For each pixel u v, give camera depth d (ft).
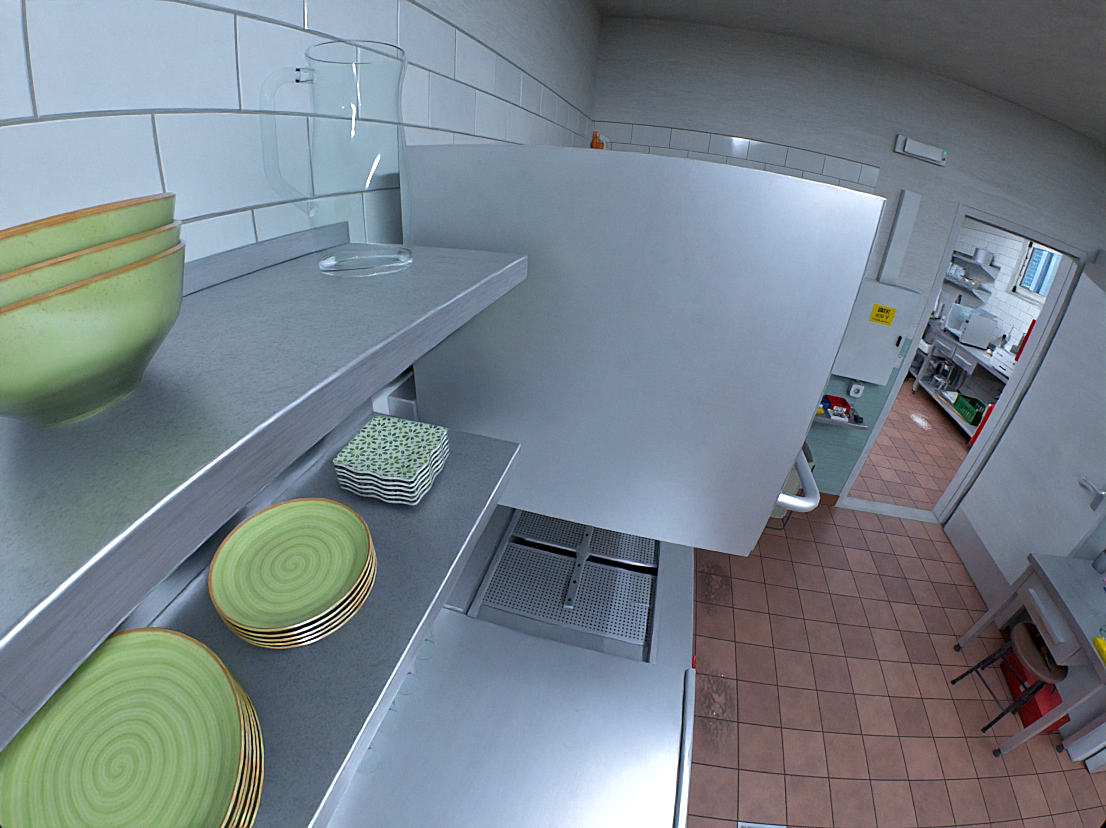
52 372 0.392
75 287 0.378
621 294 1.802
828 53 4.983
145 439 0.489
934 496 9.239
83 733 0.623
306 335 0.833
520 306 1.950
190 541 0.443
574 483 2.387
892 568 7.259
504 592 3.777
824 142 5.690
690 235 1.605
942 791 3.638
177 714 0.749
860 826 3.527
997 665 5.092
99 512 0.365
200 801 0.599
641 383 1.983
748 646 5.997
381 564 1.419
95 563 0.317
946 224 5.612
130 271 0.452
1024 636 4.159
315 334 0.839
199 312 0.954
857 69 4.960
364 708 0.984
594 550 4.284
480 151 1.640
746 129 5.962
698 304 1.733
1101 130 3.450
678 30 5.450
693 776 4.356
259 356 0.737
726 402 1.914
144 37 0.705
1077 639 3.230
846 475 8.457
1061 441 5.169
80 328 0.406
